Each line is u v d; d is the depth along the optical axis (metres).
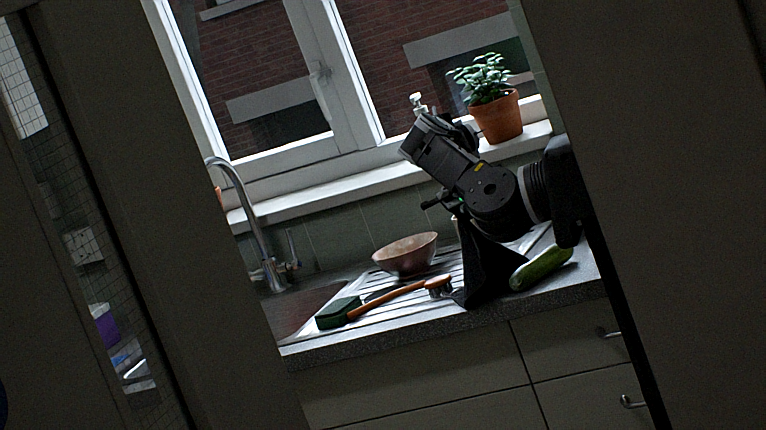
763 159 0.673
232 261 2.235
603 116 0.689
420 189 4.249
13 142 1.912
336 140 4.467
